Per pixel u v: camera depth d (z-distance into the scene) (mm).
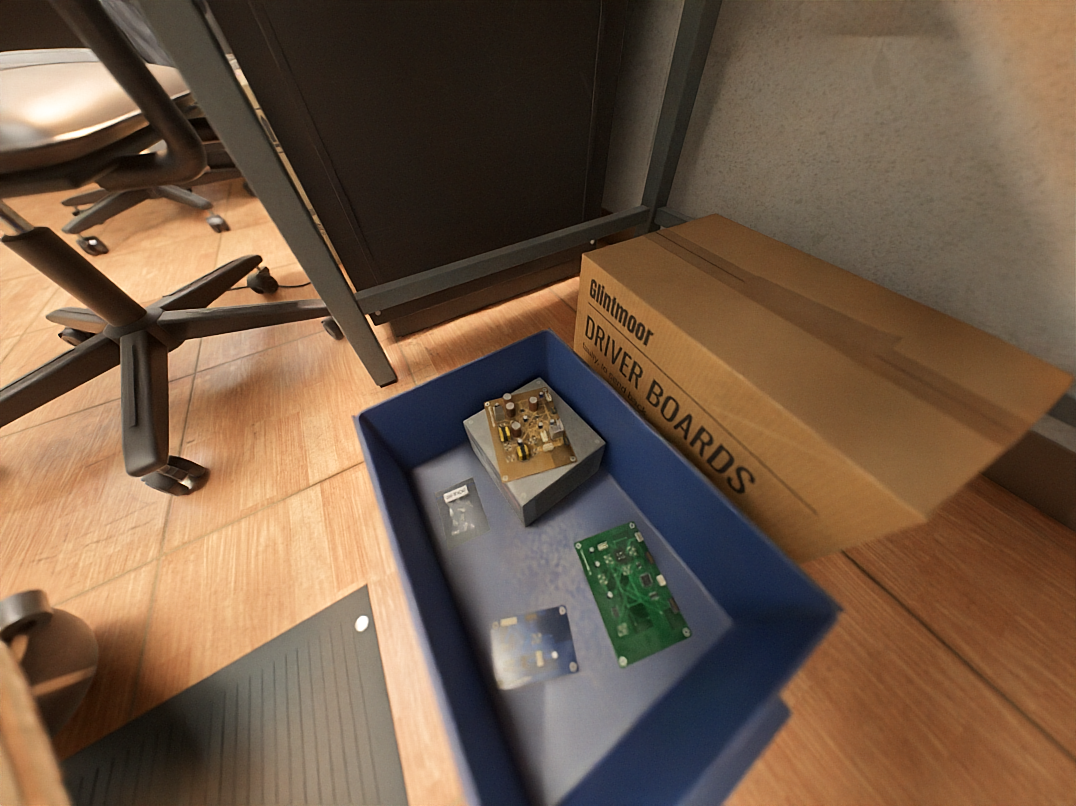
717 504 300
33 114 276
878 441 248
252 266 786
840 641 352
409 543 316
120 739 321
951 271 420
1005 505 438
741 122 556
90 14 281
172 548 441
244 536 448
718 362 313
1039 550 401
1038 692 321
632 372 451
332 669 349
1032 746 298
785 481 293
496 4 433
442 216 576
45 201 1416
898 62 391
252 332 749
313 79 394
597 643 353
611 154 829
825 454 252
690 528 356
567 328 717
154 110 335
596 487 469
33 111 278
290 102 397
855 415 264
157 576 418
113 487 504
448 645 277
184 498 487
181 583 412
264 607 392
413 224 560
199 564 426
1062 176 332
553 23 477
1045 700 317
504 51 469
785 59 477
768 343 323
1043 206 347
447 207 570
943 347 311
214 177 1236
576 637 357
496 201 608
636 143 752
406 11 396
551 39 488
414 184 522
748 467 326
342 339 720
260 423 575
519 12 450
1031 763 291
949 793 282
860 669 336
